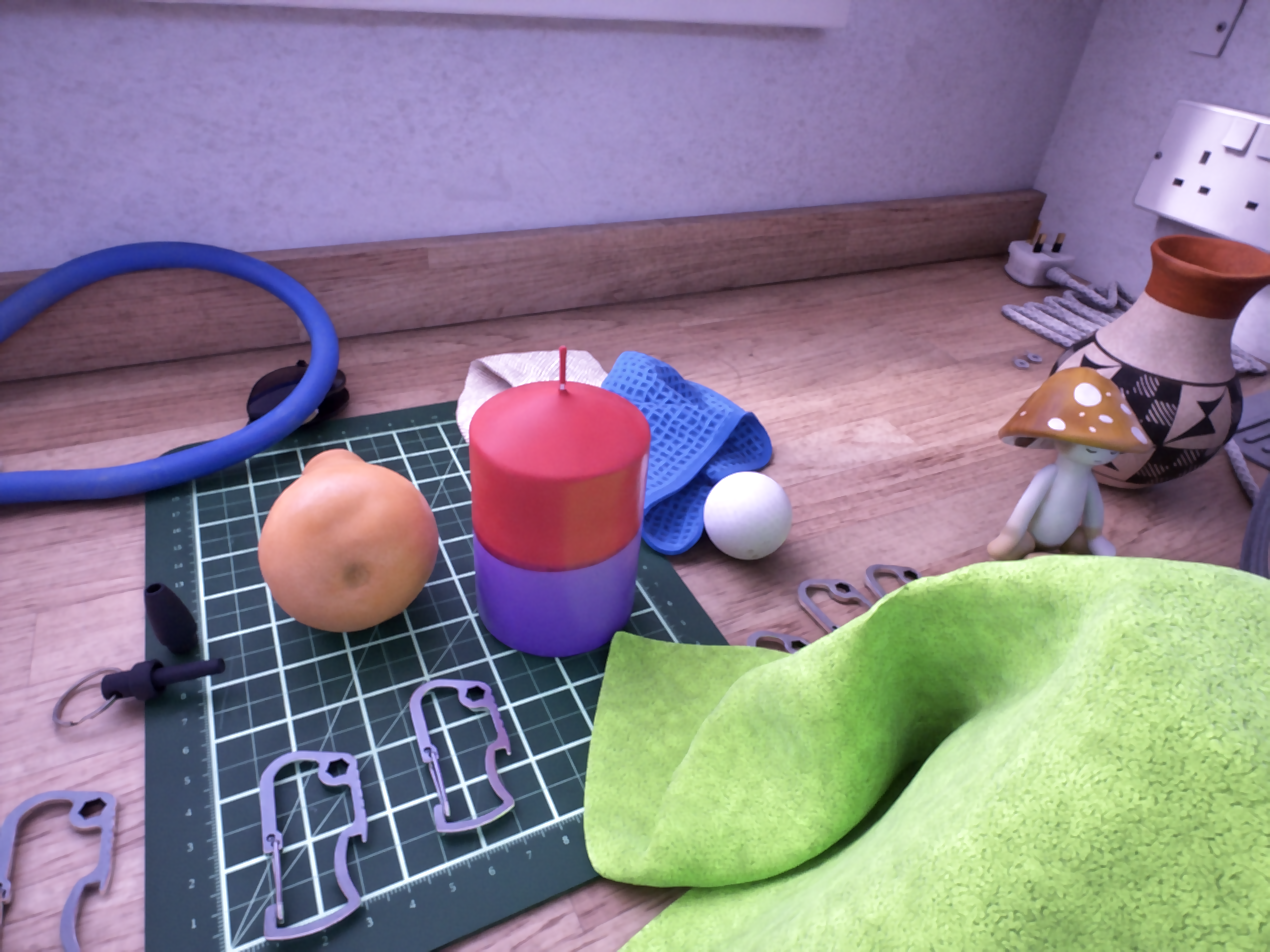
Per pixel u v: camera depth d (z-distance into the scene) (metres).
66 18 0.390
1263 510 0.392
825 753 0.247
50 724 0.280
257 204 0.477
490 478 0.276
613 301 0.613
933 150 0.704
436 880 0.245
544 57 0.505
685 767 0.272
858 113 0.643
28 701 0.286
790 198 0.660
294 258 0.486
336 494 0.290
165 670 0.285
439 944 0.231
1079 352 0.449
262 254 0.484
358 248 0.506
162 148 0.439
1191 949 0.145
